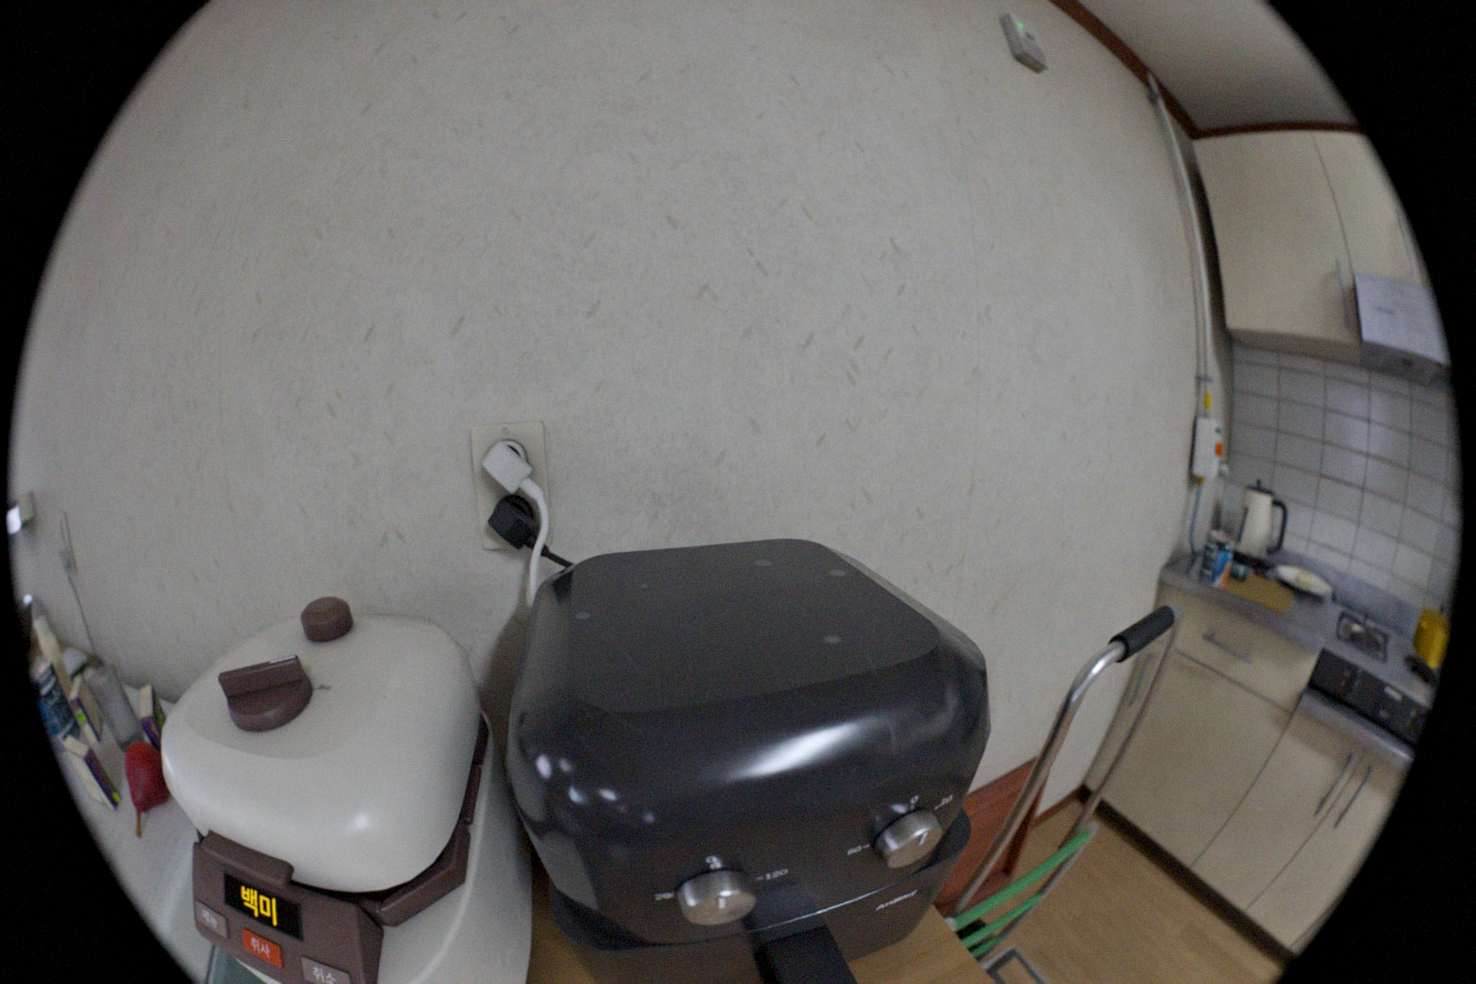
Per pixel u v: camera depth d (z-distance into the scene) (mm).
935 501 563
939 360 522
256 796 106
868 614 244
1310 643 371
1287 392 657
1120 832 837
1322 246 283
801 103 407
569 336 409
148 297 192
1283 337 537
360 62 238
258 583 347
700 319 439
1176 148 575
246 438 315
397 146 301
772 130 408
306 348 325
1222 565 671
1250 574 691
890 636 220
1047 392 587
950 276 503
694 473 472
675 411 453
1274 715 437
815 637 223
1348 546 431
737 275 439
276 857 97
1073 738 887
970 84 448
